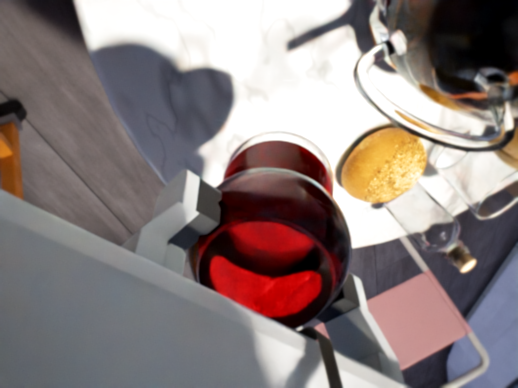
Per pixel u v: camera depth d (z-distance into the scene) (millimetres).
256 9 232
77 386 67
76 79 981
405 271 2611
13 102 941
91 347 72
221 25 229
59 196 1180
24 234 75
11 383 61
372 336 158
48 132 1040
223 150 290
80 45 935
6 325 65
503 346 3494
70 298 74
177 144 271
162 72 234
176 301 90
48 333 69
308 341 115
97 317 76
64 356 68
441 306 945
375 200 359
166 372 79
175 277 95
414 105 344
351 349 163
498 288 3329
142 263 90
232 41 238
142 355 78
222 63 245
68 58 943
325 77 285
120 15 205
